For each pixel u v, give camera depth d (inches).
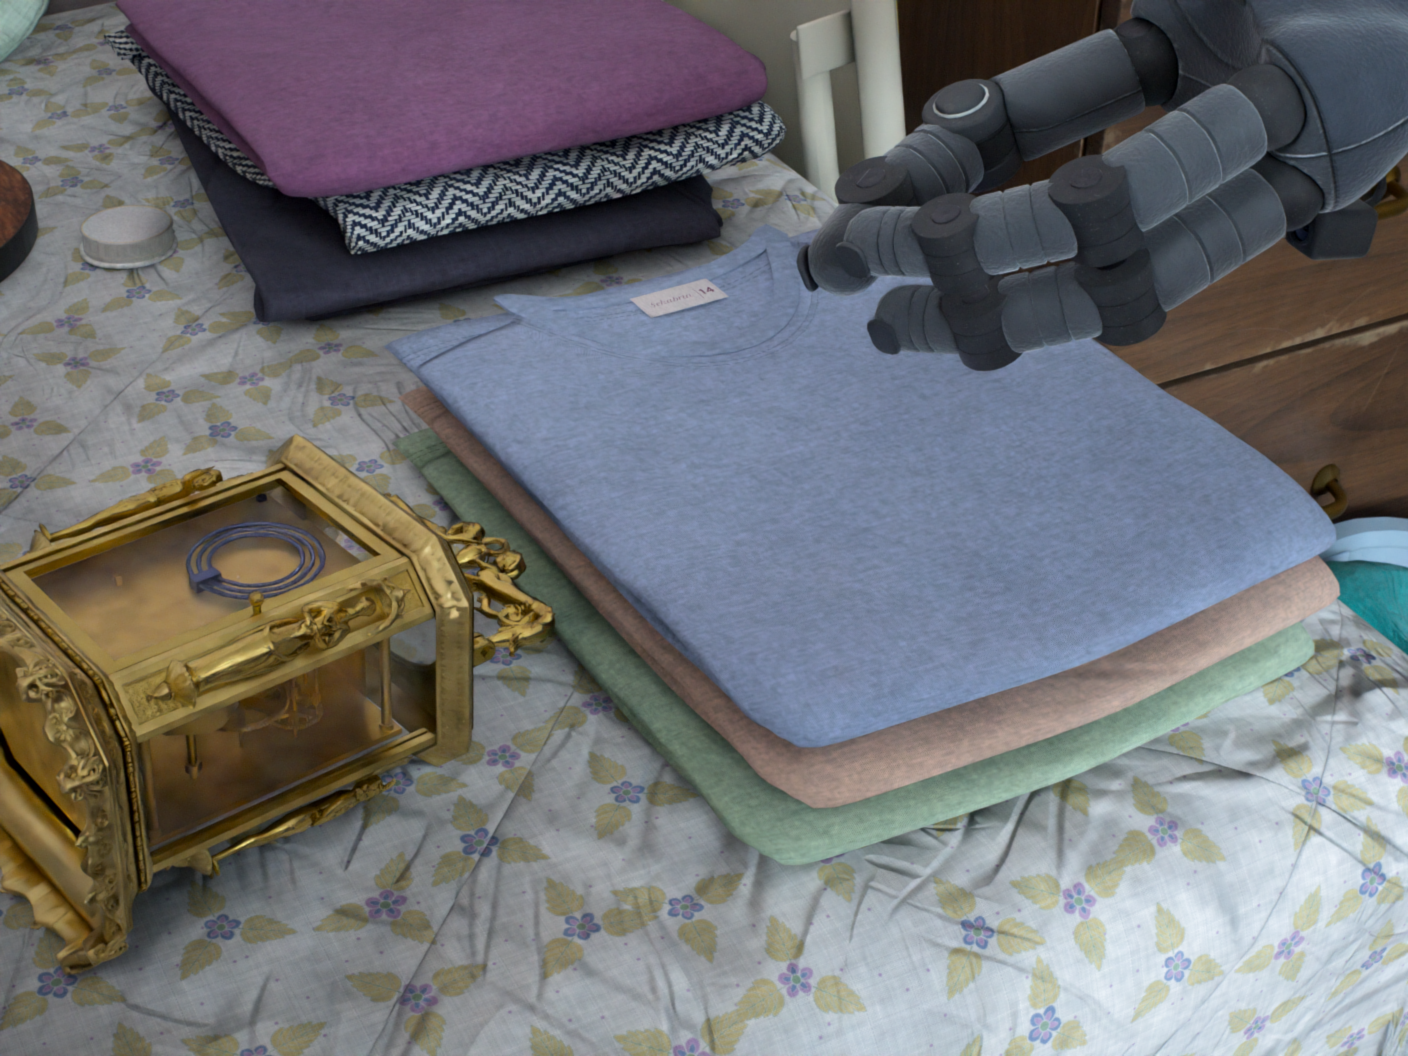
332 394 32.88
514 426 28.01
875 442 28.15
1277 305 47.83
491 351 29.83
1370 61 23.26
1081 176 23.14
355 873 24.12
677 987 22.86
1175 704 25.94
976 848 24.65
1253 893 25.18
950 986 23.60
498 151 33.70
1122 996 24.53
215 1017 22.26
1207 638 25.70
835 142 41.25
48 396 32.81
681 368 29.76
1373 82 23.23
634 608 25.97
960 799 24.52
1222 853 25.12
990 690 23.78
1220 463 27.22
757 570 25.35
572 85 34.89
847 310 31.18
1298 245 27.11
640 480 26.97
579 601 27.47
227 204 36.82
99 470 31.03
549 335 30.45
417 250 34.76
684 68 35.58
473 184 34.33
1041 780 24.96
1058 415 28.54
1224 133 23.08
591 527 26.04
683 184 37.87
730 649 23.88
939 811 24.35
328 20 38.10
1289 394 49.71
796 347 30.31
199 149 38.95
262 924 23.42
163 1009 22.33
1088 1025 24.42
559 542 27.21
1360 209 26.87
